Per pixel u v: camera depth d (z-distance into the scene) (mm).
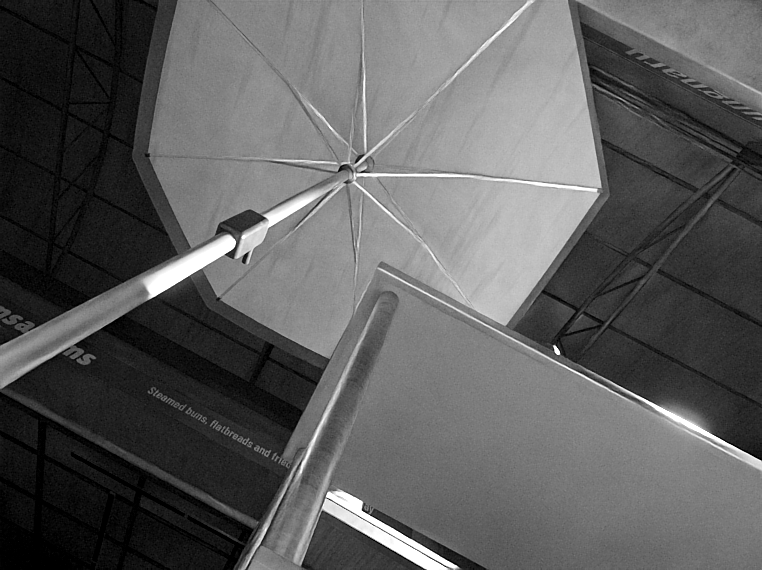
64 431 3720
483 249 2047
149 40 4779
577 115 1697
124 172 5494
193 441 3289
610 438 824
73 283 5703
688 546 878
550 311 5026
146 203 5545
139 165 2103
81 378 3273
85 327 587
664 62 1957
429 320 813
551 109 1729
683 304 4578
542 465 881
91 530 4660
